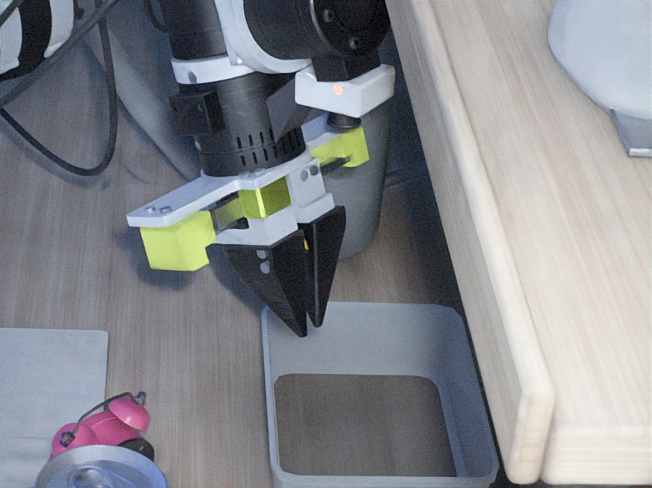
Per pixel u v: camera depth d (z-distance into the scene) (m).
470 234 0.413
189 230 0.719
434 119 0.472
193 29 0.738
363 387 0.971
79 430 0.803
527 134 0.473
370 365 0.984
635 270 0.413
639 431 0.357
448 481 0.829
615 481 0.364
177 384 0.958
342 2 0.690
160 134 1.068
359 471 0.904
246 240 0.770
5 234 1.083
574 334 0.386
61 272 1.050
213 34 0.736
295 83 0.731
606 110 0.489
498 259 0.390
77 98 1.259
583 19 0.504
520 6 0.554
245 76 0.742
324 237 0.789
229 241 0.778
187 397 0.948
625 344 0.384
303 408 0.948
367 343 0.976
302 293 0.787
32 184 1.142
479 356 0.397
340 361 0.981
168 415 0.932
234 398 0.951
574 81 0.505
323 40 0.684
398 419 0.947
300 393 0.960
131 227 1.104
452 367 0.964
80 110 1.243
